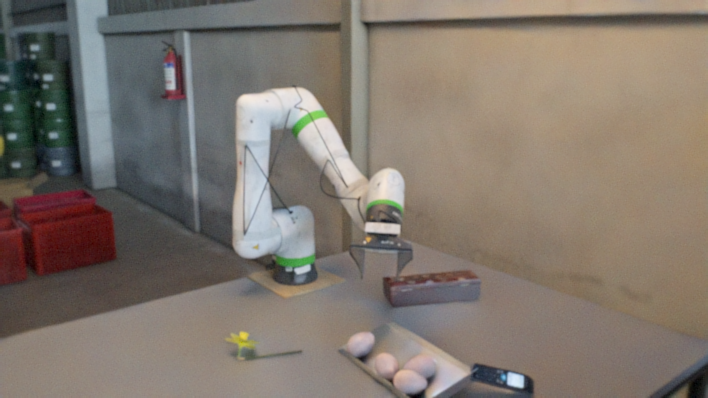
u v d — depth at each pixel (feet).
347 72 11.667
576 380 5.135
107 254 16.312
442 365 5.170
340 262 7.915
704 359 5.533
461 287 6.686
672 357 5.497
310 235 7.071
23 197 17.736
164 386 5.040
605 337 5.888
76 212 16.852
